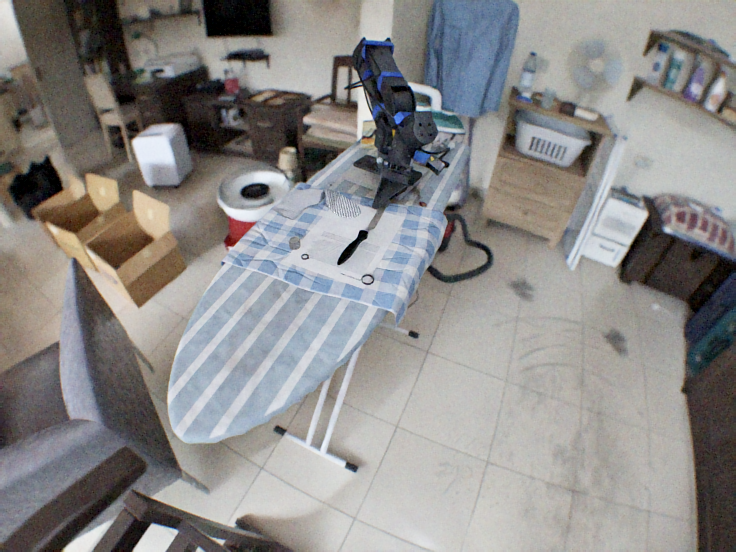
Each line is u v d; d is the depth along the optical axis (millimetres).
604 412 1332
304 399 1394
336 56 2180
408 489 1138
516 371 1508
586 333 1666
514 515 1050
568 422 1311
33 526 194
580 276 1991
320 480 1154
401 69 1582
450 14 1543
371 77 759
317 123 2096
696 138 1538
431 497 1115
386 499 1111
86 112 3524
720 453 919
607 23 1439
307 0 2110
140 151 2318
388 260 697
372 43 770
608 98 1708
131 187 2605
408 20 1435
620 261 2049
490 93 1728
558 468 1168
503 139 1863
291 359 527
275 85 2718
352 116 2124
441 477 1169
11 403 756
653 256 1742
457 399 1409
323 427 1308
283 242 726
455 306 1789
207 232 2168
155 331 1587
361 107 1622
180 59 2538
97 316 868
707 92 1346
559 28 1595
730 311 1209
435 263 2023
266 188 1913
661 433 1224
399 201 857
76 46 2958
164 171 2448
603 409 1344
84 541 859
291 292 627
